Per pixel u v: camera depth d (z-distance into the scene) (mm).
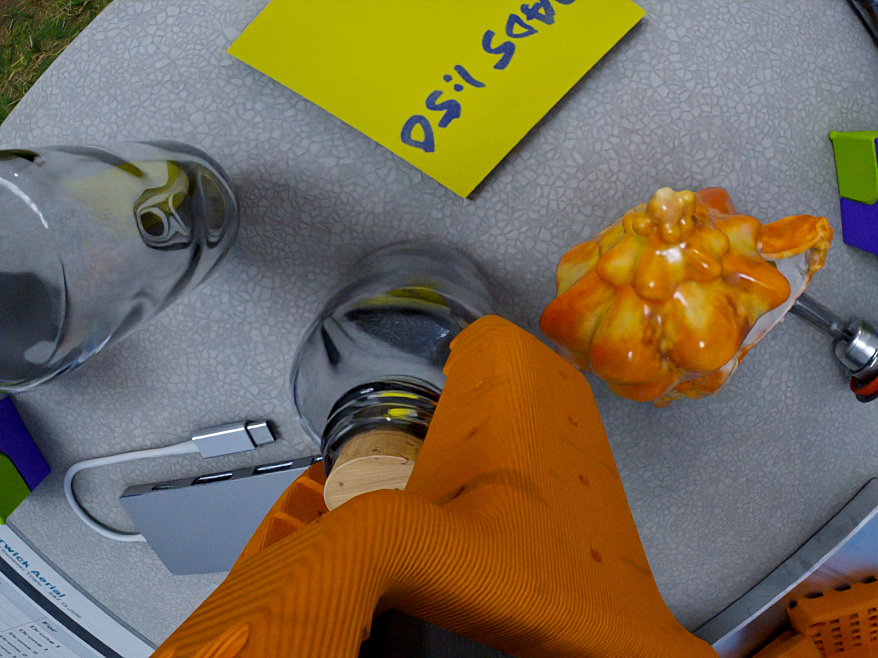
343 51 140
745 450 191
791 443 191
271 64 140
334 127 154
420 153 150
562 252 167
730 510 201
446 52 140
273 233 164
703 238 110
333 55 140
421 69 142
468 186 153
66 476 193
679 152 156
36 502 202
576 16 136
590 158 157
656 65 146
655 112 152
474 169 152
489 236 165
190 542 196
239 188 159
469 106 146
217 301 171
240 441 182
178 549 197
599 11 135
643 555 50
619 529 51
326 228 164
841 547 192
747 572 215
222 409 184
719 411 185
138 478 195
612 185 160
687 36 143
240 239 165
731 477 195
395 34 138
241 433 181
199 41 143
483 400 62
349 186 160
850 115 149
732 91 148
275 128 153
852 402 185
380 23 137
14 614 234
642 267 112
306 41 138
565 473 52
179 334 175
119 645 236
